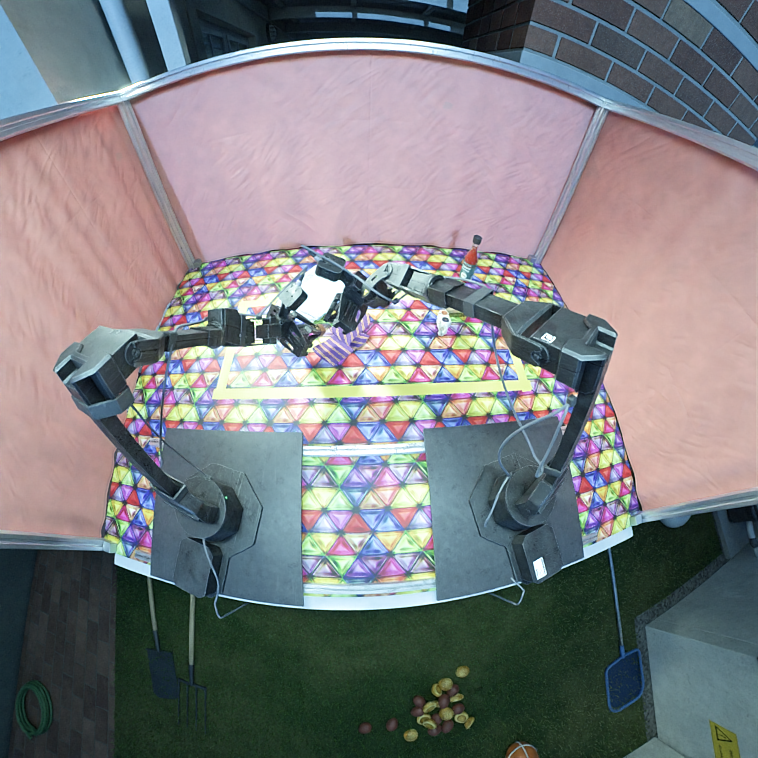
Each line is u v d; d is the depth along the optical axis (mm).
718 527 998
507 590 1079
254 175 690
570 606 960
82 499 398
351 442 610
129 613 866
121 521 461
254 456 559
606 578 1023
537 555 403
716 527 1015
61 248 337
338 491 554
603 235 603
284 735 628
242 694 734
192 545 402
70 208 335
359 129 593
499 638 936
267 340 536
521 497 439
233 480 520
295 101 496
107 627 780
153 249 694
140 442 576
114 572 977
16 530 217
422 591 444
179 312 814
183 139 515
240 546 450
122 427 227
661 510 395
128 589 940
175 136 497
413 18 1248
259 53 344
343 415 642
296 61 392
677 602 814
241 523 475
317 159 674
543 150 590
